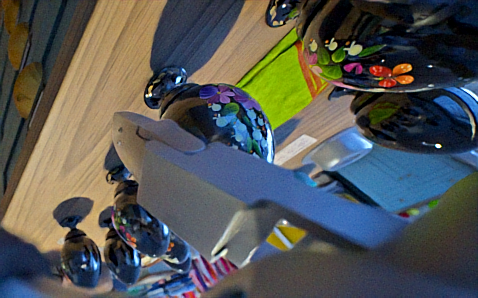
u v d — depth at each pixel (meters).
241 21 0.148
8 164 0.402
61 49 0.159
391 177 2.393
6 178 0.413
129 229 0.202
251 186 0.052
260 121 0.110
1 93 0.586
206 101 0.120
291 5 0.140
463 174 2.054
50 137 0.188
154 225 0.194
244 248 0.058
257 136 0.108
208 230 0.060
